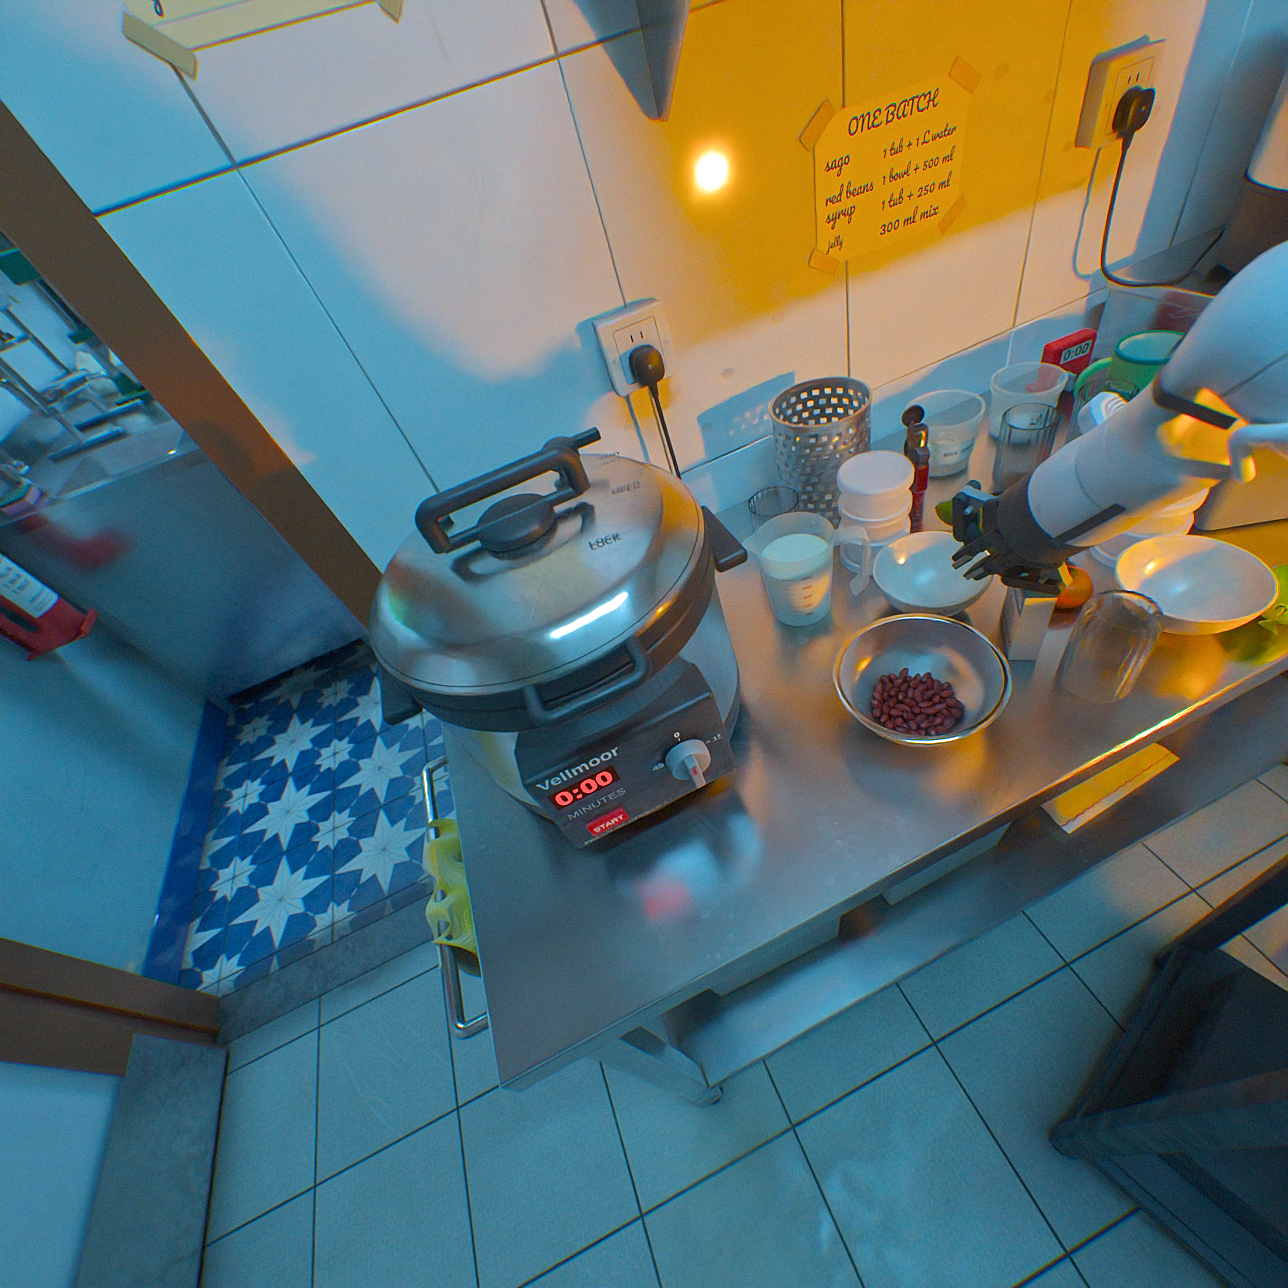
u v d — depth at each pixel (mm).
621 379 724
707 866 565
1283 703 1190
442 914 603
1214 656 591
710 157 640
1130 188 864
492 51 526
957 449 830
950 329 897
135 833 1603
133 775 1682
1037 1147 974
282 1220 1138
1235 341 272
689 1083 902
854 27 616
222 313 567
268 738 2056
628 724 477
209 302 559
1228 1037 825
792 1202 996
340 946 1485
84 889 1407
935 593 718
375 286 599
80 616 1569
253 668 2068
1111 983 1093
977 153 746
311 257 566
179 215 516
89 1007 1179
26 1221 923
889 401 940
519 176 588
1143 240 932
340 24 483
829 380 794
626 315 681
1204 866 1182
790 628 742
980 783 559
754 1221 992
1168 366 308
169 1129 1168
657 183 636
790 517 713
